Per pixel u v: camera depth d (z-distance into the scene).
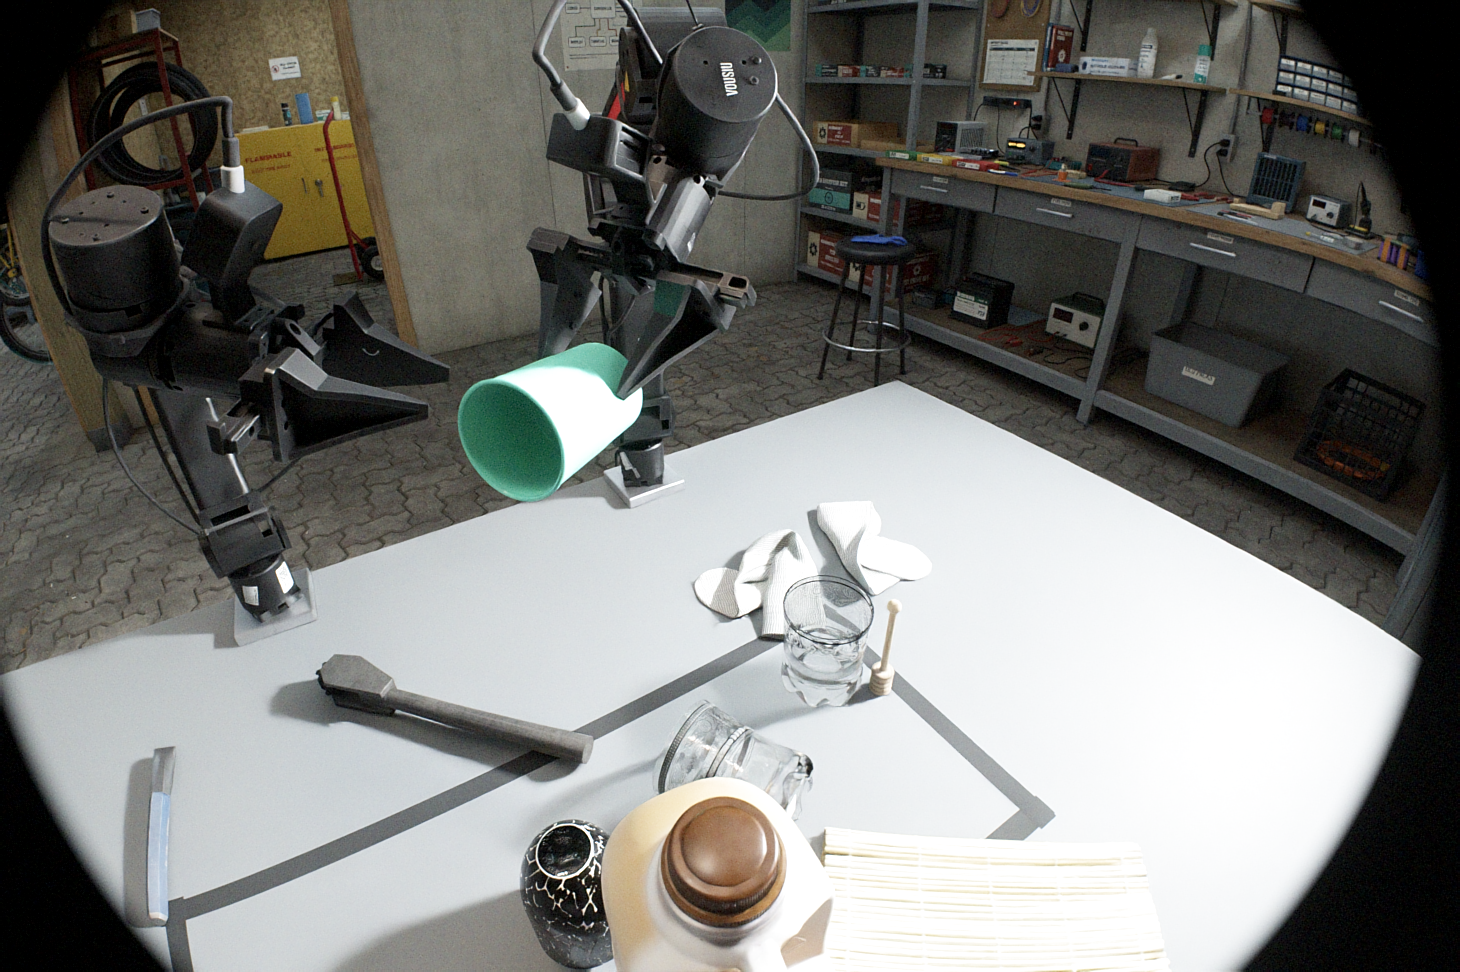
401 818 0.495
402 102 2.788
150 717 0.566
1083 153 2.882
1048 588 0.710
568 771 0.535
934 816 0.491
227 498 0.601
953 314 3.205
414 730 0.569
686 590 0.724
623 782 0.526
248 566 0.647
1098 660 0.617
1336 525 1.932
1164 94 2.481
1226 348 2.380
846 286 3.943
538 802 0.511
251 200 0.317
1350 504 1.770
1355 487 1.831
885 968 0.390
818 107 3.914
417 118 2.851
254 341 0.334
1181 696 0.571
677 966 0.217
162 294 0.325
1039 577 0.727
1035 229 3.227
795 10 3.549
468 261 3.263
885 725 0.567
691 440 2.528
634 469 0.863
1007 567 0.744
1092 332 2.797
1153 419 2.300
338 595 0.725
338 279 4.801
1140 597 0.690
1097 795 0.495
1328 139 1.983
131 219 0.297
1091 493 0.867
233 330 0.343
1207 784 0.491
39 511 2.168
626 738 0.563
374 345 0.398
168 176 3.263
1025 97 3.039
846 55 3.848
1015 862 0.445
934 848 0.460
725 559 0.769
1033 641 0.644
